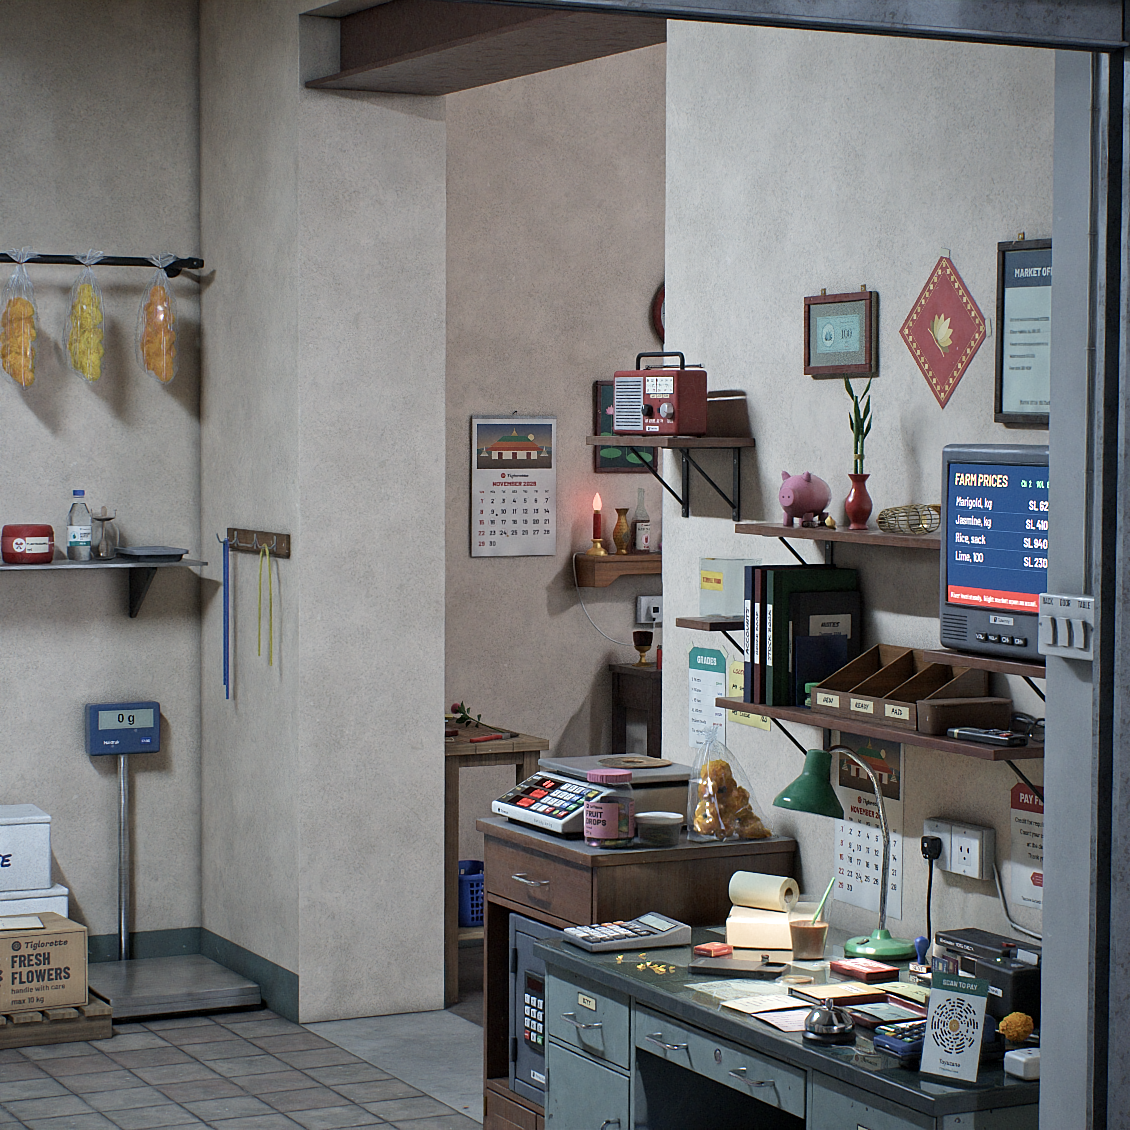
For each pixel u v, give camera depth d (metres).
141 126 8.355
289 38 7.756
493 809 5.665
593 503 9.038
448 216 8.826
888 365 5.121
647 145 9.135
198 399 8.481
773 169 5.468
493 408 8.932
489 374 8.920
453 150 8.822
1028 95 4.724
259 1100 6.990
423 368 7.920
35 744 8.307
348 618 7.856
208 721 8.473
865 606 5.207
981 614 4.263
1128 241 3.645
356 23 7.648
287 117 7.782
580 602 9.111
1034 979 4.449
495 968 5.699
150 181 8.377
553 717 9.089
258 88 7.980
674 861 5.321
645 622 9.187
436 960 8.036
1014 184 4.764
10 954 7.556
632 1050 4.840
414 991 8.010
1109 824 3.738
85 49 8.265
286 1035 7.715
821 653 5.157
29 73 8.192
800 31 5.368
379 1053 7.505
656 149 9.151
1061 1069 3.891
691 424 5.534
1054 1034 3.904
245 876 8.213
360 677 7.882
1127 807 3.693
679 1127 4.881
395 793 7.950
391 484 7.894
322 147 7.746
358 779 7.896
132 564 8.131
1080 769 3.839
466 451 8.897
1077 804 3.846
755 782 5.579
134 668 8.434
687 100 5.766
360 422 7.841
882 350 5.138
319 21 7.723
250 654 8.136
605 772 5.320
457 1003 8.140
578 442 9.077
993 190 4.819
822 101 5.303
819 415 5.336
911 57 5.033
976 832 4.846
